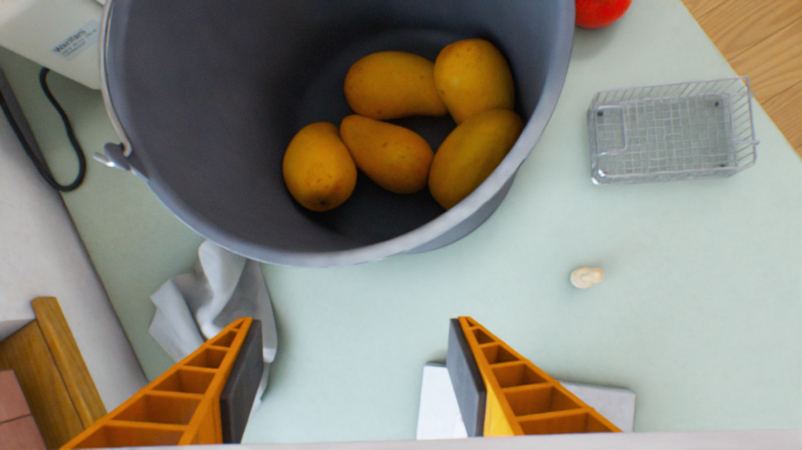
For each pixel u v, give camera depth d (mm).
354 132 524
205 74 435
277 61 521
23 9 503
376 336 572
